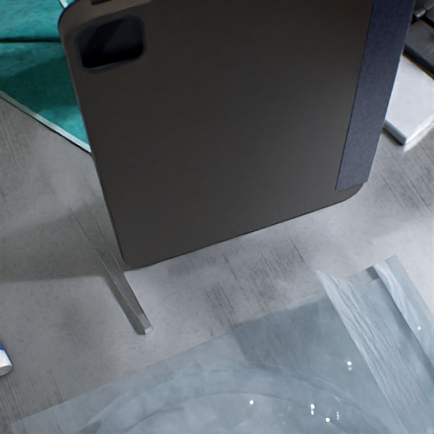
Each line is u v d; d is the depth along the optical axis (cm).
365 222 55.2
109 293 53.0
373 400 48.5
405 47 61.5
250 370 49.9
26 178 58.0
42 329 51.7
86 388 49.5
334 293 52.5
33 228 55.8
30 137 59.9
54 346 51.1
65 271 53.9
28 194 57.3
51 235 55.4
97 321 52.0
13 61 63.9
